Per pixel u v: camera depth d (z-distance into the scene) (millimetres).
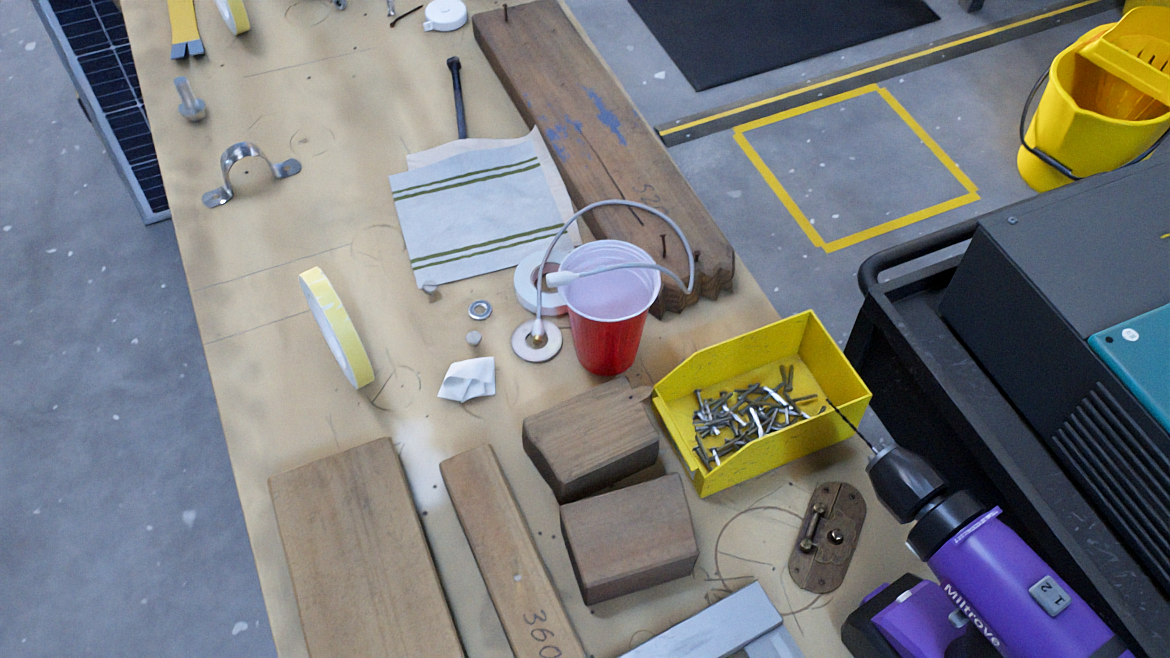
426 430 914
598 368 935
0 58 2404
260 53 1241
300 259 1038
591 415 866
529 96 1135
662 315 987
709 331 982
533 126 1131
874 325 973
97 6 1759
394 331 982
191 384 1837
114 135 1922
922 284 976
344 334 853
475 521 819
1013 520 870
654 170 1063
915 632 717
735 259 1038
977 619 609
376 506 827
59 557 1633
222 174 1075
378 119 1168
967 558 610
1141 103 2014
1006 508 874
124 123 1914
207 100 1188
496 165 1114
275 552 842
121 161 1961
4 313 1937
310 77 1213
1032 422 878
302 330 983
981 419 898
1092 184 884
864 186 2141
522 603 777
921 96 2316
